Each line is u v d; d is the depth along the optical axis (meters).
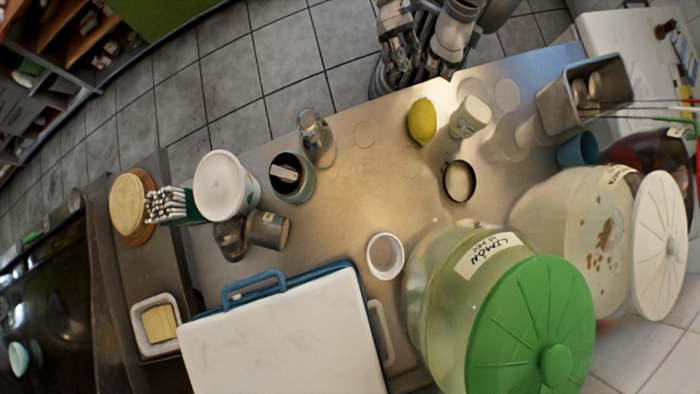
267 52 1.582
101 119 1.563
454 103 0.704
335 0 1.603
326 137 0.537
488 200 0.690
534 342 0.260
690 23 0.724
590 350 0.265
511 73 0.711
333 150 0.619
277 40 1.587
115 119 1.562
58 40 1.101
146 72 1.581
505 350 0.263
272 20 1.595
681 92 0.695
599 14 0.710
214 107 1.562
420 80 1.191
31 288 0.588
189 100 1.566
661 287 0.263
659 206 0.271
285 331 0.446
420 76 1.169
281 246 0.607
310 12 1.598
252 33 1.591
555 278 0.270
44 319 0.583
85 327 0.585
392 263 0.628
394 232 0.685
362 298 0.496
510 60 0.713
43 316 0.583
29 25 0.847
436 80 0.708
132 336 0.648
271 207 0.688
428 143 0.698
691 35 0.740
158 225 0.675
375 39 1.586
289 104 1.562
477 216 0.687
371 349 0.446
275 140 0.698
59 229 0.615
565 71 0.558
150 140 1.552
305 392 0.440
